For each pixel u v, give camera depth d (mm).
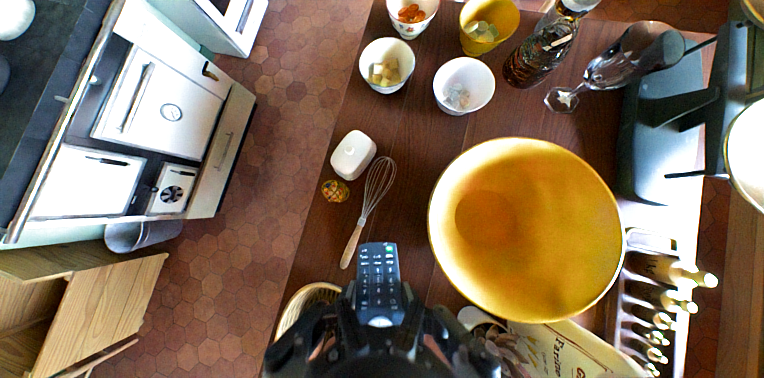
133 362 1233
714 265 992
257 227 1266
